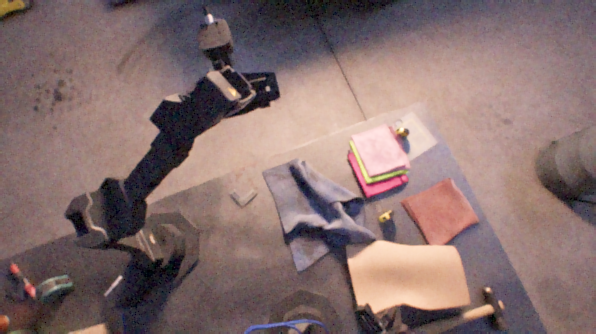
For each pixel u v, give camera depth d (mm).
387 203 922
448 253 805
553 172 1691
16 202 1801
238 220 912
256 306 848
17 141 1906
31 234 1749
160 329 834
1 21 2159
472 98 1956
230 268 876
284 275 869
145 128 1920
